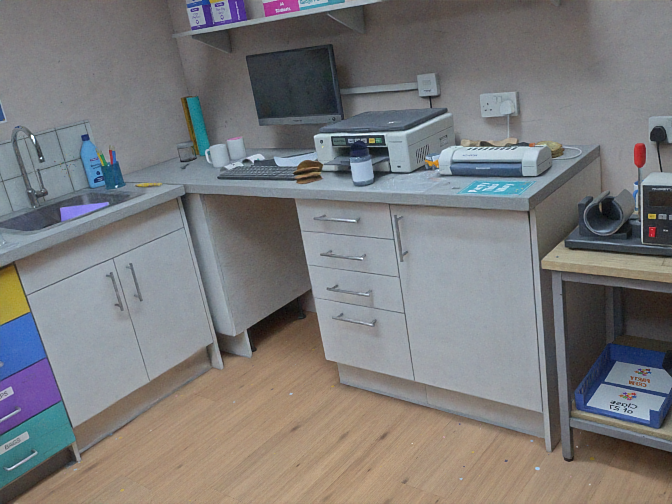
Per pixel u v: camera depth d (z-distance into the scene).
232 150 3.187
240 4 2.979
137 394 2.884
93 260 2.592
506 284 2.099
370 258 2.415
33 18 2.904
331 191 2.358
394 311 2.444
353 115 2.958
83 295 2.572
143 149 3.396
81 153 3.063
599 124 2.316
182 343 2.969
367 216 2.350
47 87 2.980
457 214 2.116
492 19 2.413
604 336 2.579
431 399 2.578
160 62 3.428
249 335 3.265
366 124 2.496
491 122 2.563
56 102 3.018
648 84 2.174
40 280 2.433
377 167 2.446
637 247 1.851
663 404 1.973
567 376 2.068
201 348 3.057
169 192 2.793
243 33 3.182
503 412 2.381
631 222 2.017
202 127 3.404
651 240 1.824
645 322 2.477
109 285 2.656
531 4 2.309
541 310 2.055
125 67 3.274
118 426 2.821
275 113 3.023
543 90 2.393
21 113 2.900
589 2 2.192
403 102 2.773
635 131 2.252
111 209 2.636
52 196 3.034
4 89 2.836
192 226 3.013
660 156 2.232
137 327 2.777
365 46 2.787
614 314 2.485
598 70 2.253
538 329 2.087
